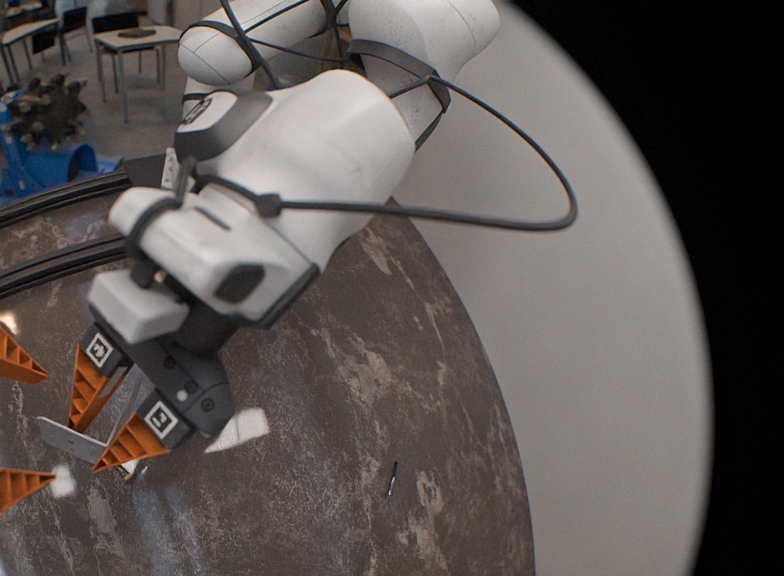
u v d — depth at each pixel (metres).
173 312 0.162
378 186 0.134
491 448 0.544
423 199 0.598
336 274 0.619
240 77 0.283
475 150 0.361
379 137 0.114
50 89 0.968
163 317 0.158
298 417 0.552
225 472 0.531
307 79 2.054
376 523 0.513
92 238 0.627
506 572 0.480
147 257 0.146
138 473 0.529
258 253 0.144
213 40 0.227
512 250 0.410
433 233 0.624
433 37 0.071
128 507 0.518
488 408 0.564
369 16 0.088
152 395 0.235
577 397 0.342
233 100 0.151
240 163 0.155
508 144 0.267
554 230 0.063
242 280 0.147
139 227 0.126
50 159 1.382
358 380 0.568
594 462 0.304
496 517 0.510
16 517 0.510
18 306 0.591
